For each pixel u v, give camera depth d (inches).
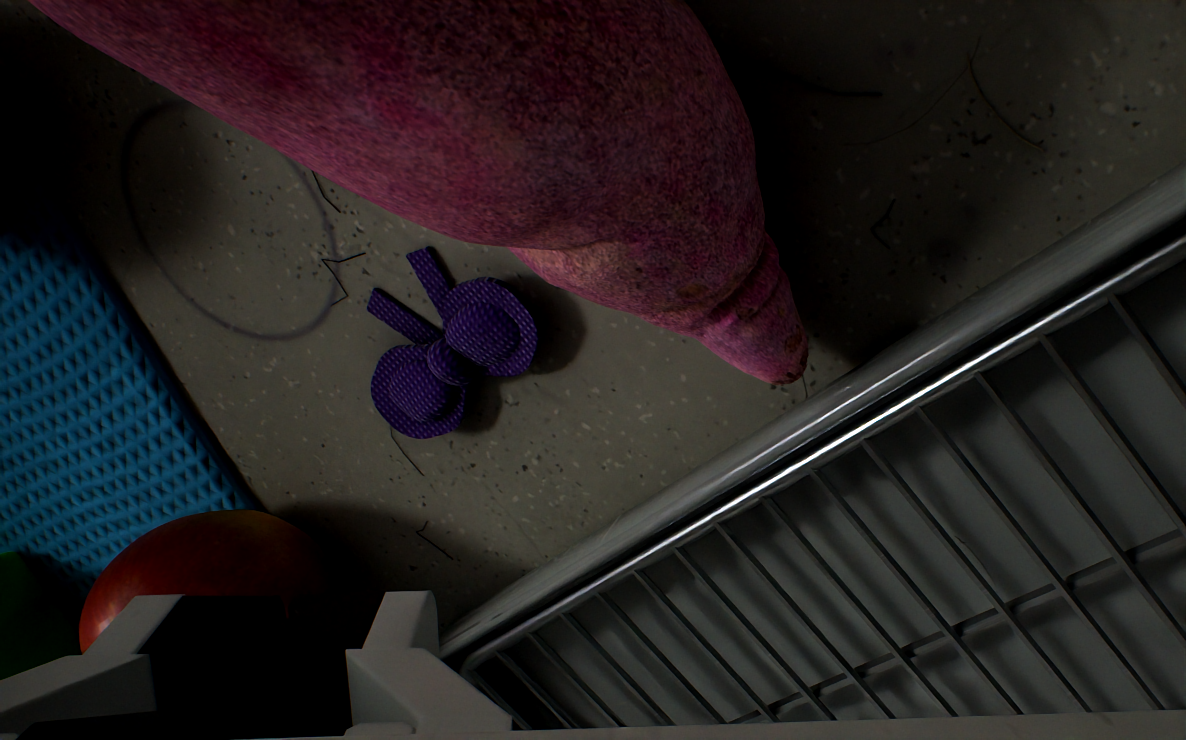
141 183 11.25
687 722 12.76
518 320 10.34
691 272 8.20
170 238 11.52
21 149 11.51
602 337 10.48
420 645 4.89
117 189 11.39
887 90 8.45
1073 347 8.90
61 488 14.29
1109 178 8.28
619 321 10.32
